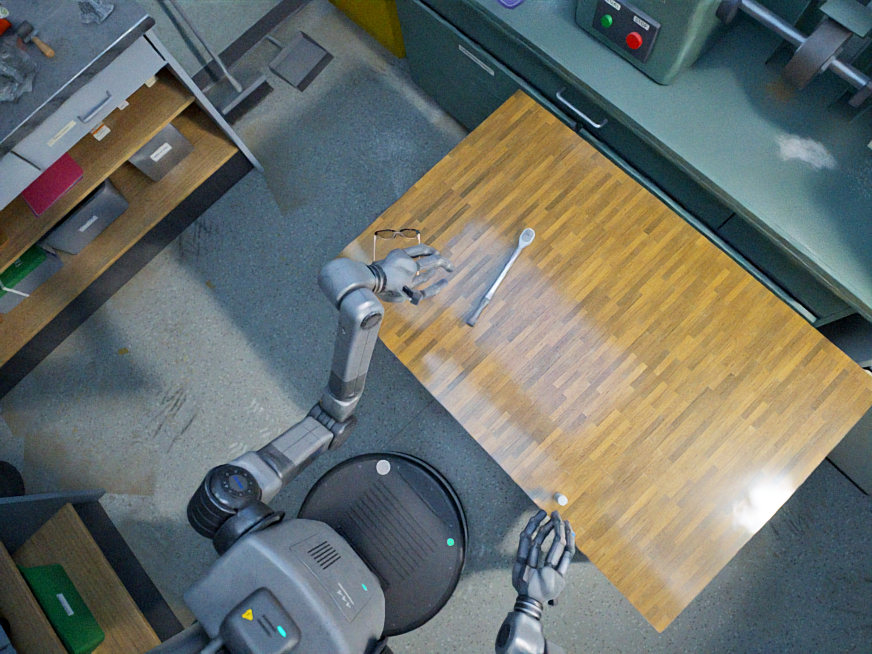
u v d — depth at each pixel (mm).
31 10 1509
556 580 1049
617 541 1190
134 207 2176
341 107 2370
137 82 1599
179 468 2082
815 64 1008
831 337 1595
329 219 2248
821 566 1725
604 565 1182
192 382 2158
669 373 1259
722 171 1255
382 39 2368
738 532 1162
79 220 2036
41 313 2118
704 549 1163
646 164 1437
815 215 1203
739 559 1763
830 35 980
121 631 1789
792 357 1231
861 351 1331
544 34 1403
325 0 2524
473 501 1916
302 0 2504
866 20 940
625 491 1212
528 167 1426
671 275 1312
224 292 2233
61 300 2120
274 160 2350
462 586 1855
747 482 1183
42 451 2173
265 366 2134
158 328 2234
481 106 1919
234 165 2256
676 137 1289
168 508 2051
